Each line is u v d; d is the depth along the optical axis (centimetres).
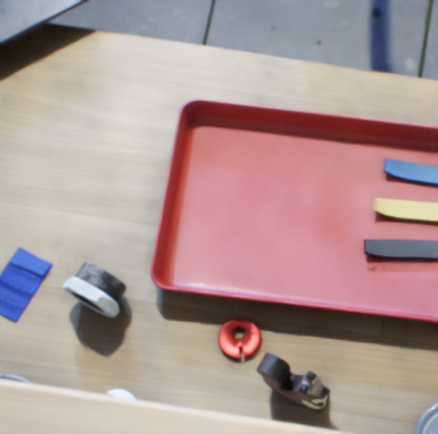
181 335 103.8
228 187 108.2
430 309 105.1
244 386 102.6
